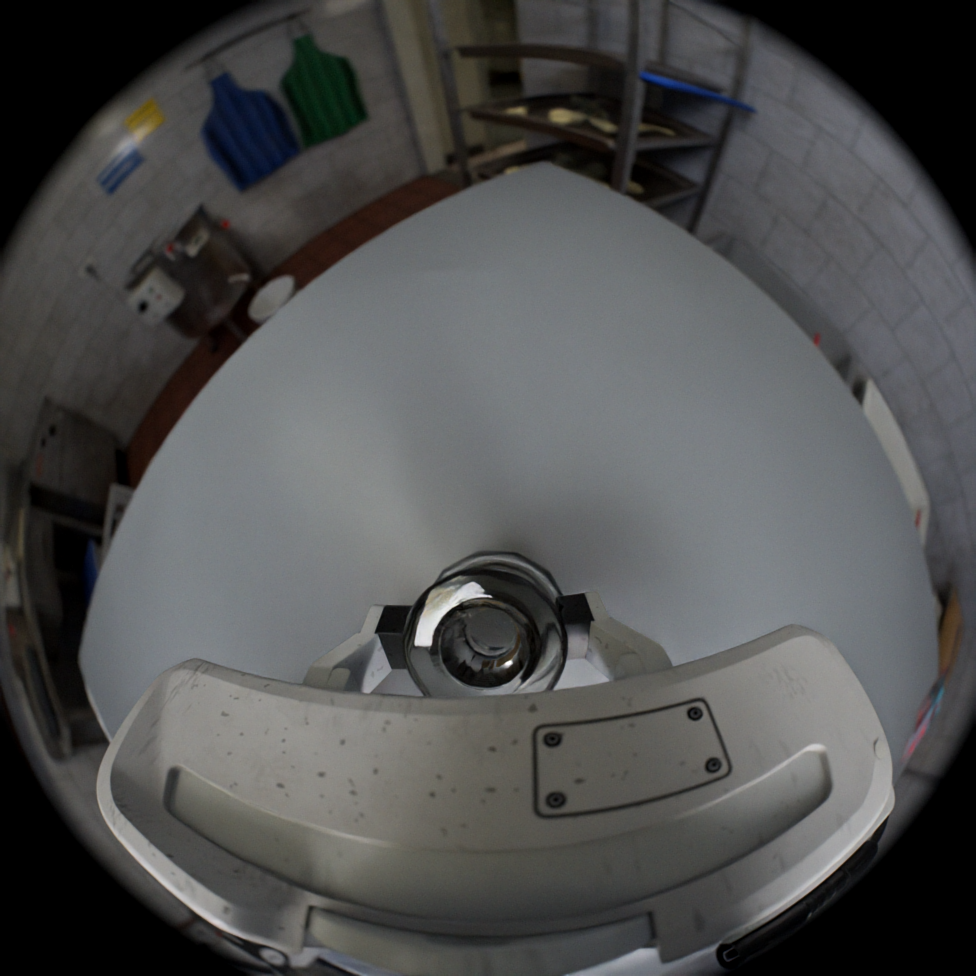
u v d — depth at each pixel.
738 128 0.334
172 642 0.230
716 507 0.220
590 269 0.279
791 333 0.249
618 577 0.217
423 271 0.294
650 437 0.237
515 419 0.248
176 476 0.272
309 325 0.293
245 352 0.297
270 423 0.270
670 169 0.642
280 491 0.253
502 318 0.271
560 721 0.058
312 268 1.477
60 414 0.694
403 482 0.245
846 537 0.197
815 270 0.532
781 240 0.569
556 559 0.224
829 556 0.196
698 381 0.244
